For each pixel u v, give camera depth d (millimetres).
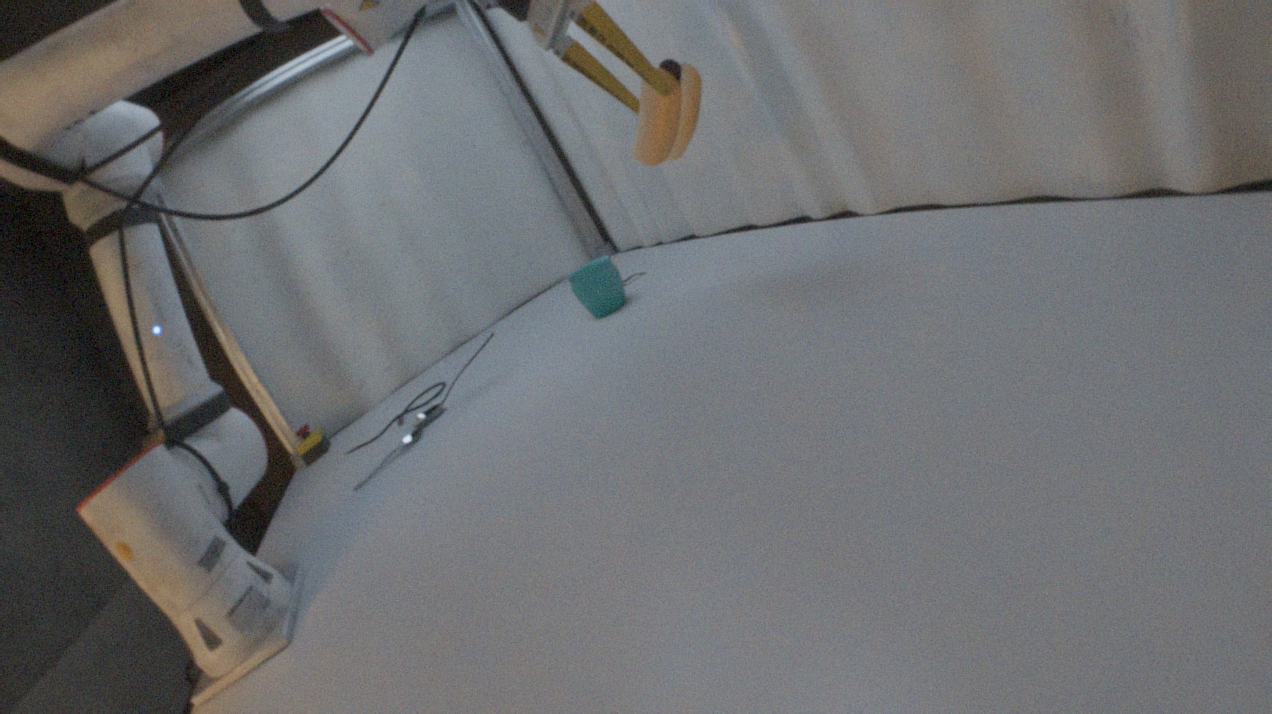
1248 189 235
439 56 1160
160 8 211
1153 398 162
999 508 180
